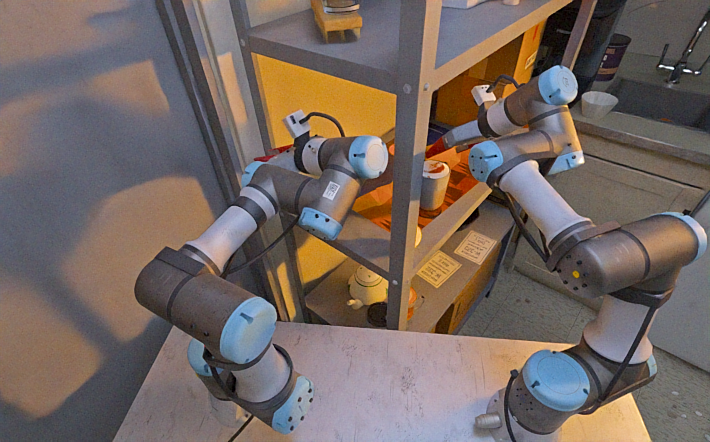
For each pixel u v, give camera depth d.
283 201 0.550
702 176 1.203
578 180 1.457
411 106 0.514
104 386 0.901
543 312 1.802
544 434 0.614
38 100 0.575
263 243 1.009
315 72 0.887
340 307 1.235
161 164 0.771
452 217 0.909
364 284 1.162
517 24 0.657
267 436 0.708
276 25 0.700
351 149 0.527
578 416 0.707
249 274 1.134
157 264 0.456
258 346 0.428
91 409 0.901
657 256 0.452
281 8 0.745
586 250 0.450
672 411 1.453
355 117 1.080
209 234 0.499
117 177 0.715
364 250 0.843
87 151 0.656
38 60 0.555
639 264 0.446
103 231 0.739
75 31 0.573
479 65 1.065
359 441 0.694
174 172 0.801
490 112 0.688
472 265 1.339
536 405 0.565
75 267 0.727
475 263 1.345
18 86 0.551
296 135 0.611
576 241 0.460
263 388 0.523
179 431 0.722
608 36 1.302
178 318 0.422
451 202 0.949
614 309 0.540
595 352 0.580
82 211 0.693
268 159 0.677
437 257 1.374
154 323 0.936
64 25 0.561
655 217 0.490
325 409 0.739
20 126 0.572
